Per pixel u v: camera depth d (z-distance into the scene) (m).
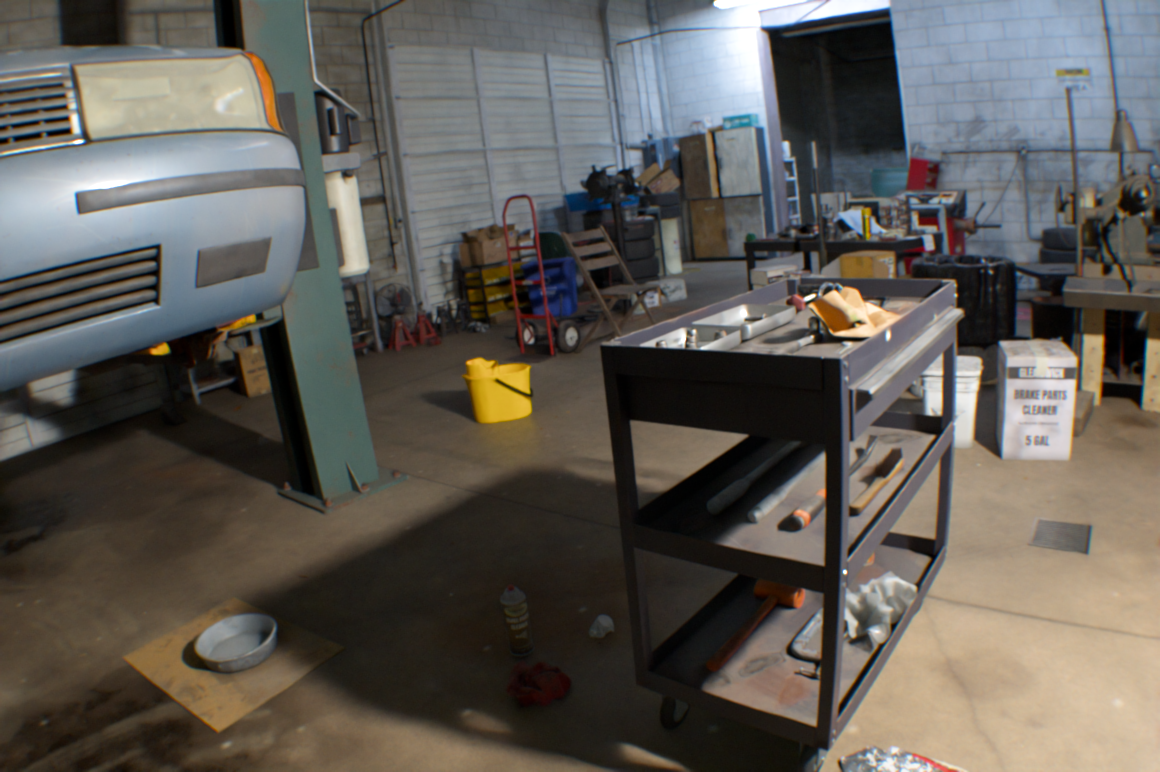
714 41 9.834
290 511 3.038
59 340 0.924
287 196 1.247
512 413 3.962
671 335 1.352
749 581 1.791
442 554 2.487
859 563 1.138
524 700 1.644
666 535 1.291
